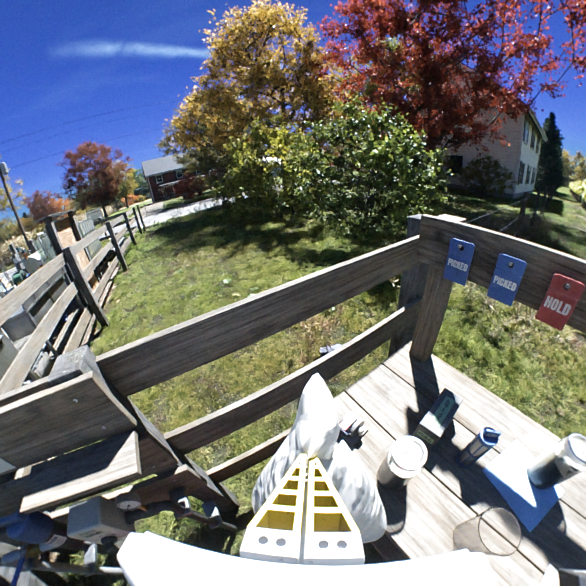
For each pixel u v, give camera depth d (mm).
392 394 662
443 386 645
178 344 513
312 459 125
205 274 3766
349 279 743
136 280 4004
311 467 115
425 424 470
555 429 894
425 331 700
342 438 563
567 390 1042
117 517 380
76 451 347
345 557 52
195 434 659
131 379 473
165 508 460
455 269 496
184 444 651
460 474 402
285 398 826
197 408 1565
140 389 496
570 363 1251
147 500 541
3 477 805
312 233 5129
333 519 76
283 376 1793
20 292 1149
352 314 2388
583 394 980
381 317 2288
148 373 494
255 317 604
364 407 640
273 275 3408
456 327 1978
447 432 510
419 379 691
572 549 168
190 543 758
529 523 245
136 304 3144
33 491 243
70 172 20727
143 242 7075
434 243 552
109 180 25697
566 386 1089
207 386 1751
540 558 184
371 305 2502
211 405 1588
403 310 1059
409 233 1024
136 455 367
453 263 496
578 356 1238
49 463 306
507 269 379
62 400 308
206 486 708
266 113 8032
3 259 13412
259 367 1885
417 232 981
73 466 315
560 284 284
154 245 6309
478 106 5252
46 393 289
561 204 9218
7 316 955
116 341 2339
